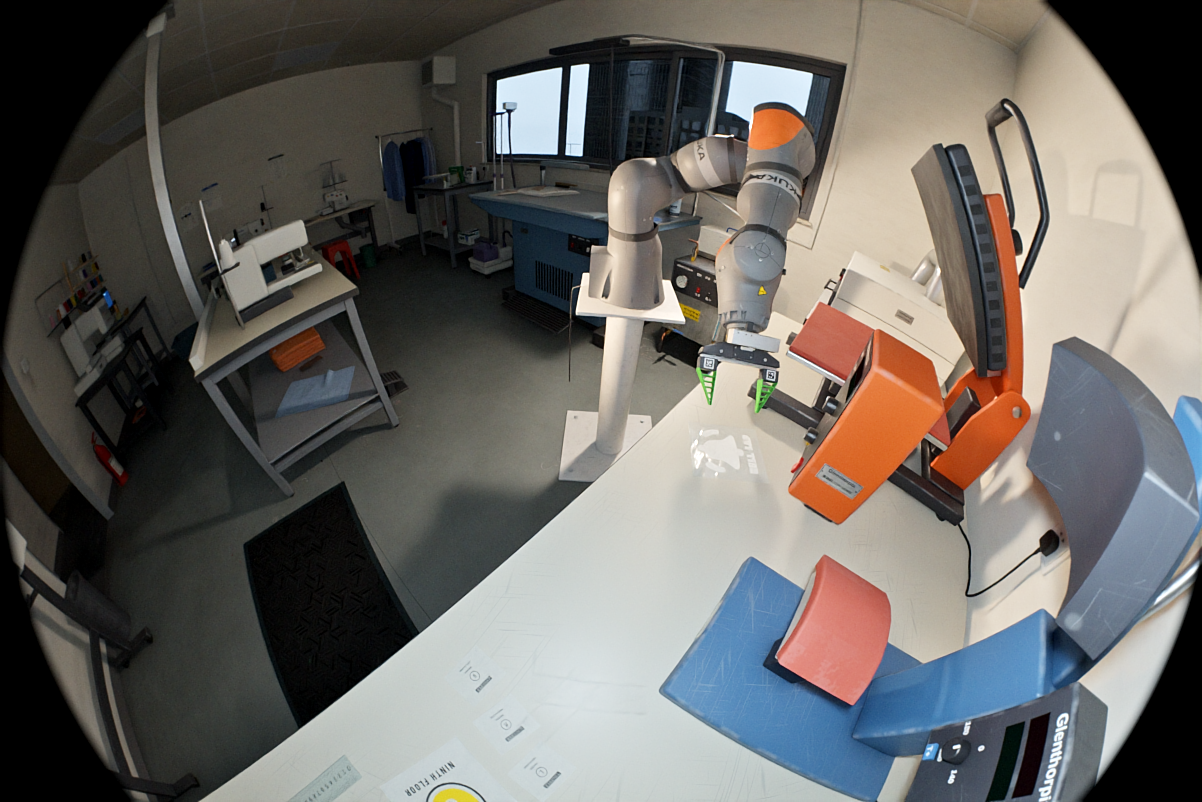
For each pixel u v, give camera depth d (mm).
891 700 229
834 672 198
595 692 329
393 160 2831
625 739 289
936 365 878
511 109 2062
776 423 688
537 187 2119
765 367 611
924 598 401
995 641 145
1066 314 308
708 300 1848
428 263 3337
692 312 1960
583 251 1941
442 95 2605
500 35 1805
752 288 558
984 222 258
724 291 593
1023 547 309
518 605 398
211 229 1772
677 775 257
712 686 308
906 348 382
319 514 1203
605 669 350
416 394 1814
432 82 2234
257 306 928
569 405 1849
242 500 1148
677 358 2267
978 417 444
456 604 387
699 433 648
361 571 1074
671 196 851
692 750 279
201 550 892
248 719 509
